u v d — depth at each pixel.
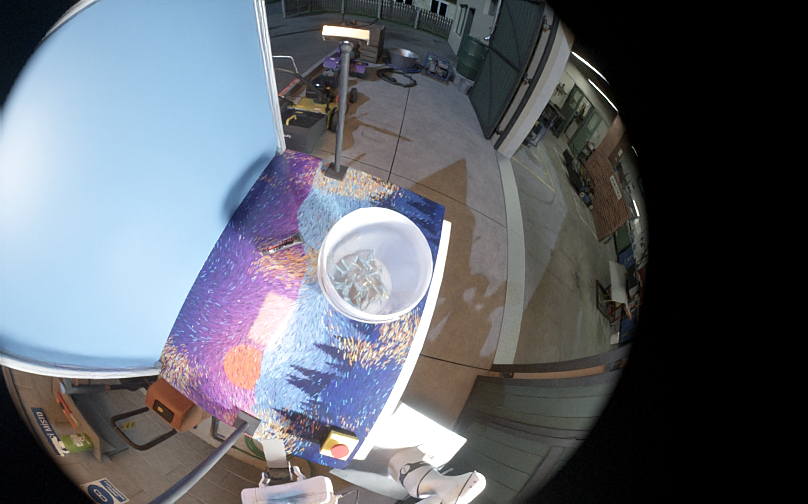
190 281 0.555
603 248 1.335
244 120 0.502
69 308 0.192
